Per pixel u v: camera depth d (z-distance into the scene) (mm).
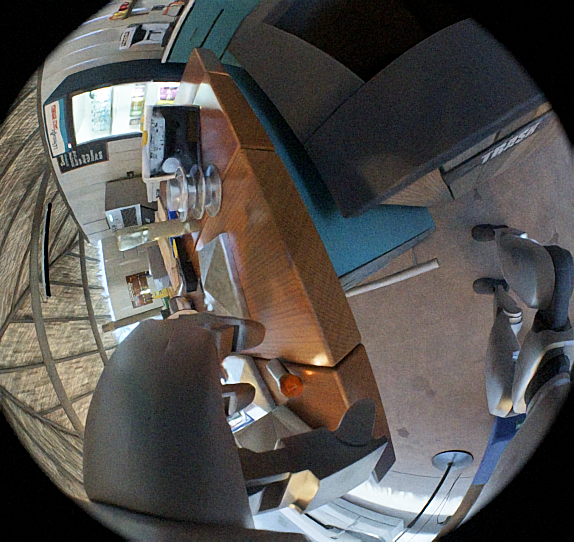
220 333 97
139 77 709
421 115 96
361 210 176
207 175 203
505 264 195
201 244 296
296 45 141
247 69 220
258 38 174
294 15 158
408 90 92
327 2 113
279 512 1673
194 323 89
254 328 142
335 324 145
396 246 330
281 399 217
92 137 942
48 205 1101
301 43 135
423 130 100
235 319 129
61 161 1121
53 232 1866
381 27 168
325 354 135
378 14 122
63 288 2214
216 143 186
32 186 875
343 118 149
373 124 130
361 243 258
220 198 198
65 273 2352
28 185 801
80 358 2074
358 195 166
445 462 572
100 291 3374
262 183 152
